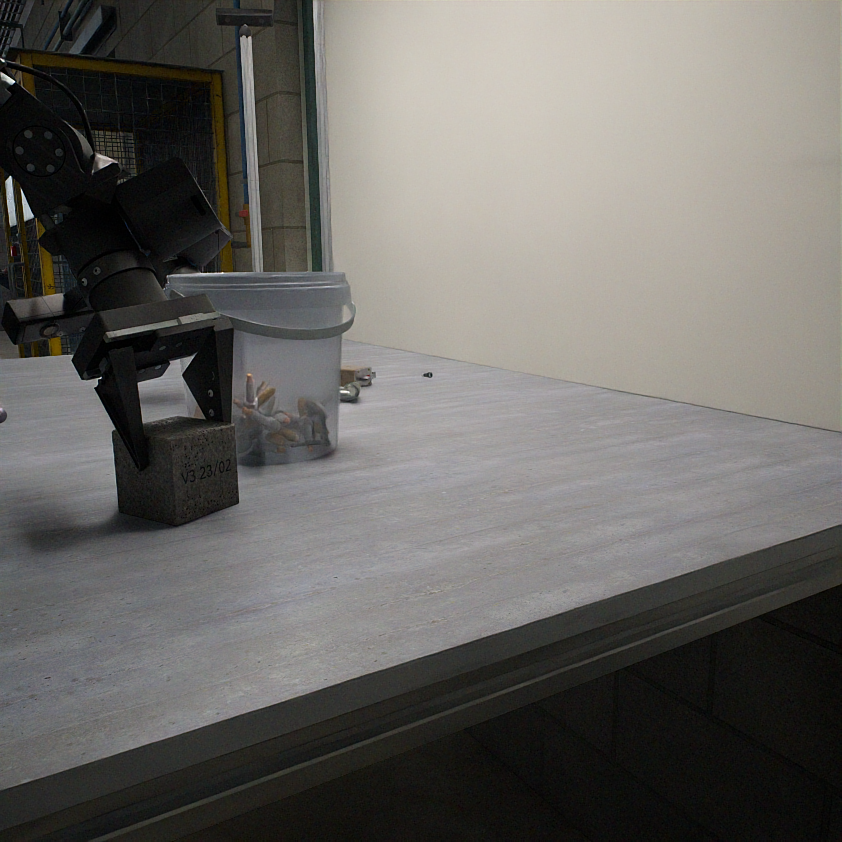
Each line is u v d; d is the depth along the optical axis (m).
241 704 0.380
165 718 0.369
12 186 3.286
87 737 0.355
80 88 3.068
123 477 0.654
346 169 1.903
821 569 0.648
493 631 0.451
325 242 2.006
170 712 0.374
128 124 3.913
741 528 0.614
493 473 0.775
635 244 1.166
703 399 1.095
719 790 1.251
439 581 0.521
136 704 0.381
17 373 1.478
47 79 0.635
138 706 0.379
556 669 0.497
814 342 0.948
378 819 1.608
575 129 1.242
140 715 0.372
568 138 1.257
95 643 0.442
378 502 0.688
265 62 2.486
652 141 1.117
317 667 0.414
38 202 0.615
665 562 0.549
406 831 1.574
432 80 1.556
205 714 0.372
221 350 0.662
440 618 0.468
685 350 1.111
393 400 1.167
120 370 0.597
